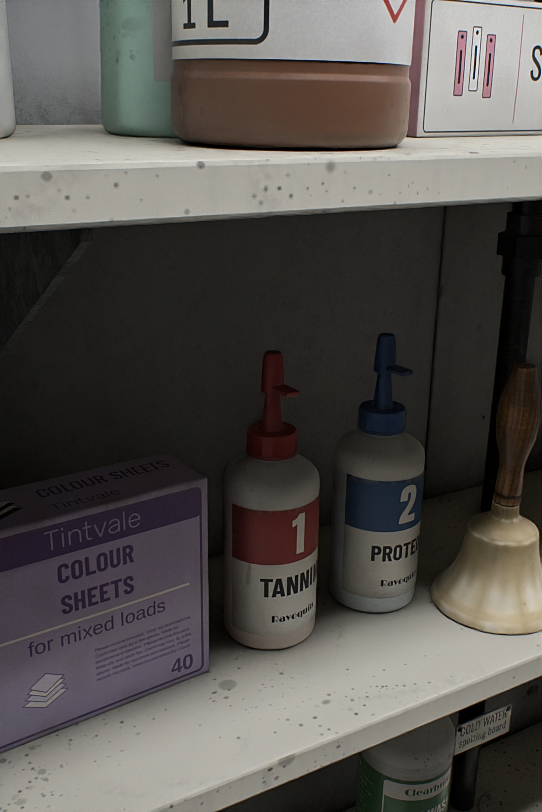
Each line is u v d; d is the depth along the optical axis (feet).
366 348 2.120
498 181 1.032
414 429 2.280
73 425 1.797
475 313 2.265
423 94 1.286
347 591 1.827
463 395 2.332
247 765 1.412
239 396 1.978
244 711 1.535
